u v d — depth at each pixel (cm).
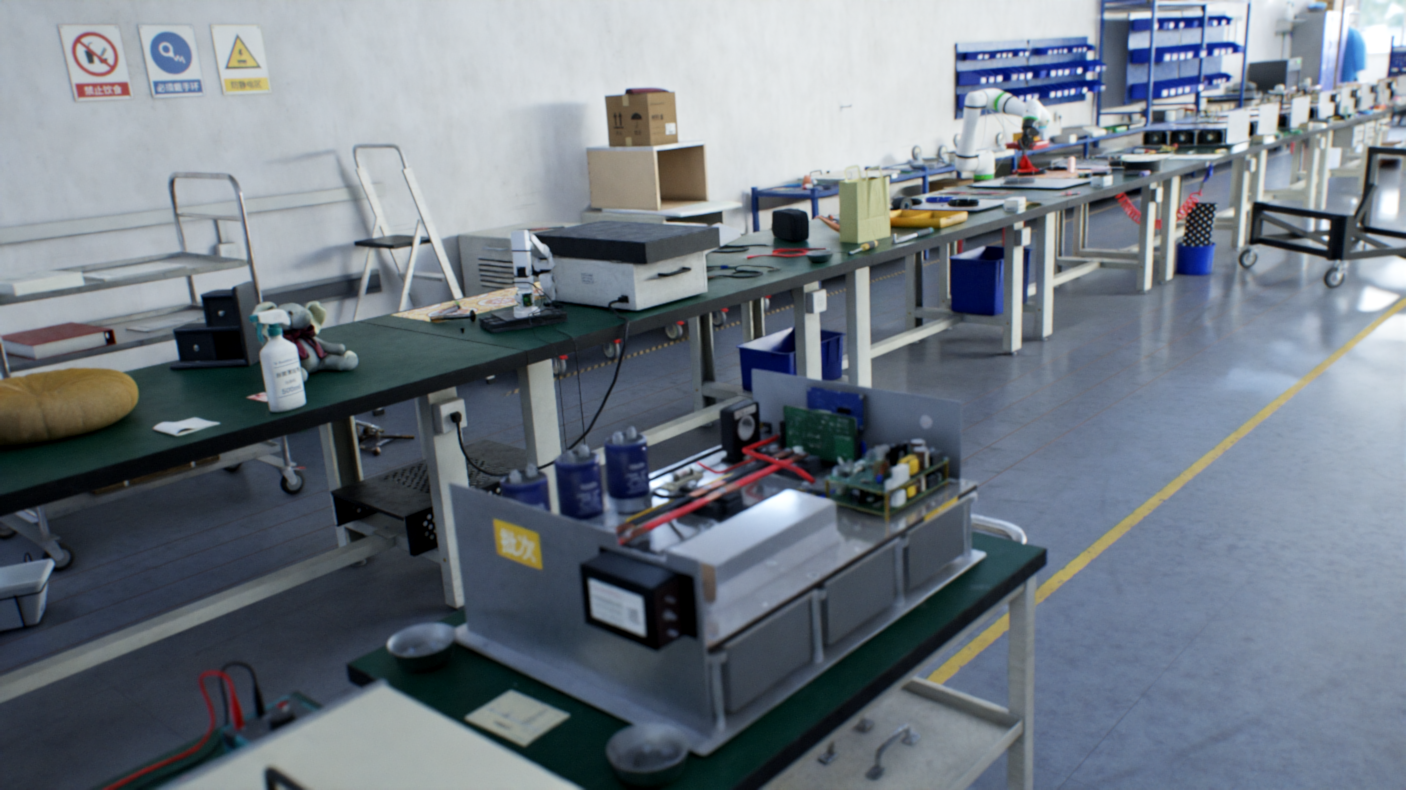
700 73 769.3
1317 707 269.5
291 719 129.8
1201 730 262.8
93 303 501.3
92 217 496.2
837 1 872.6
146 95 505.7
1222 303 687.2
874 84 925.7
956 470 168.2
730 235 472.5
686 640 125.3
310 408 278.0
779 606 133.1
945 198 599.7
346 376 307.6
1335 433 452.0
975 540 177.6
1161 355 581.0
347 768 101.8
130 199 506.6
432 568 377.3
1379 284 710.3
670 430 446.2
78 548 415.4
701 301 379.9
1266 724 263.8
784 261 449.2
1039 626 314.0
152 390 305.4
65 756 282.5
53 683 318.7
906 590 160.0
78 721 298.0
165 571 389.6
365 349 339.0
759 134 825.1
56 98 479.8
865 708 141.8
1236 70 1567.8
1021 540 181.1
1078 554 357.4
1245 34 1394.8
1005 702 278.2
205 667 321.4
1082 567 348.2
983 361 591.2
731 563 132.4
